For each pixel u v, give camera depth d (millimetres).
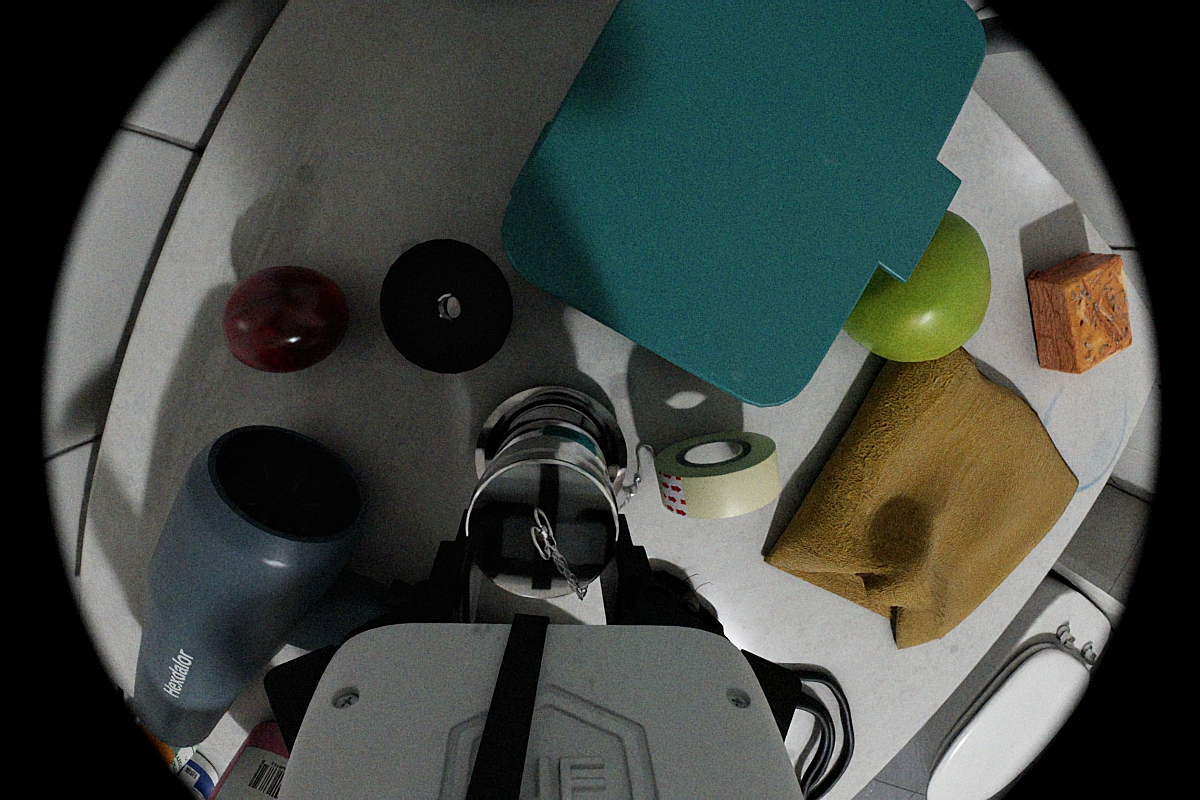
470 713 91
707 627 147
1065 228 233
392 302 205
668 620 141
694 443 237
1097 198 252
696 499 201
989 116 219
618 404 242
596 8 201
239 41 221
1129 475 593
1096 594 717
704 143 139
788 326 152
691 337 151
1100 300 213
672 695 100
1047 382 253
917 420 228
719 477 195
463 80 205
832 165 142
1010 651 852
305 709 107
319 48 197
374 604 215
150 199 229
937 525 238
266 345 185
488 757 78
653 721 93
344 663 99
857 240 147
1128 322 217
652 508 255
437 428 239
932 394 225
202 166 205
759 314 151
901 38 133
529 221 141
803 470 255
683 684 103
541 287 146
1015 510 254
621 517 187
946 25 133
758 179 142
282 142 206
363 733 84
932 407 226
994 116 219
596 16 202
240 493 195
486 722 86
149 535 243
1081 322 216
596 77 133
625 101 135
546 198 140
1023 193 228
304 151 207
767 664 137
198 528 162
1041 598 858
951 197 145
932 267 171
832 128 139
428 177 214
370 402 235
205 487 165
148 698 202
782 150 140
